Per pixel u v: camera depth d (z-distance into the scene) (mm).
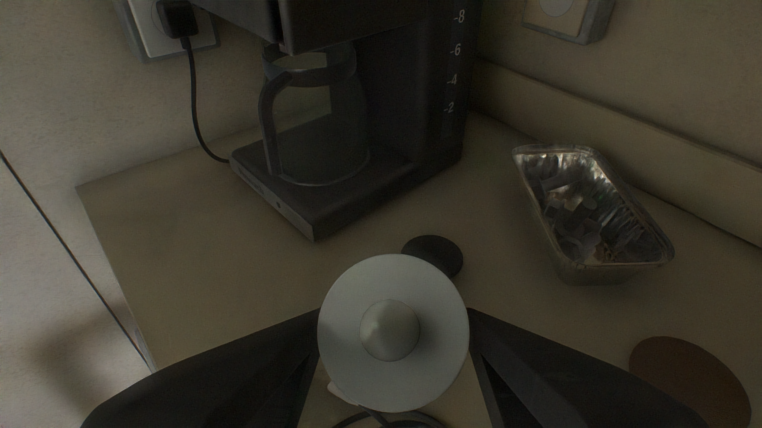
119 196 558
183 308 425
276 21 338
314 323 127
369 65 537
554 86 633
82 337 701
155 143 616
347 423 338
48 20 472
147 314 419
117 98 555
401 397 116
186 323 412
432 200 564
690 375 364
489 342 115
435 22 444
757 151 483
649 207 562
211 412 69
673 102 528
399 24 411
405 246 459
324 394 361
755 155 486
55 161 546
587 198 462
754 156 487
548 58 633
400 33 473
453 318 120
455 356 117
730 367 387
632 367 375
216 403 72
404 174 544
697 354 380
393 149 579
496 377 118
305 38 348
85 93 529
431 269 124
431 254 451
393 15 400
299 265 472
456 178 603
